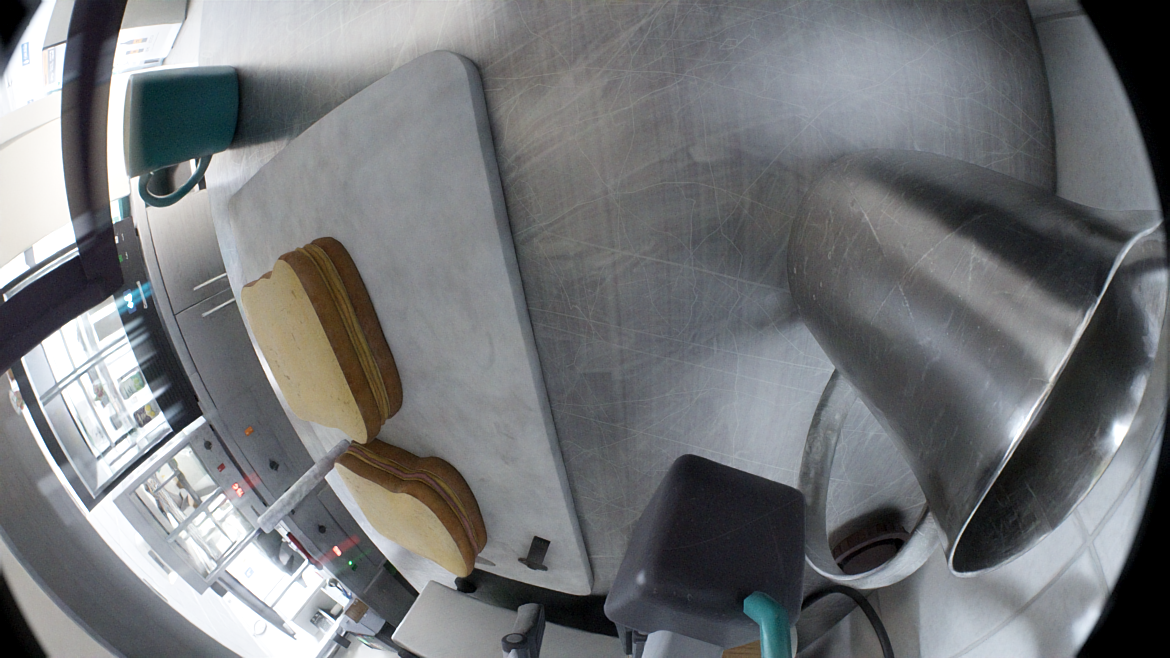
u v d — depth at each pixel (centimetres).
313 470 21.6
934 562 10.4
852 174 6.9
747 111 9.2
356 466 20.3
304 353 15.6
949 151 6.4
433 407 18.7
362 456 21.2
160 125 9.9
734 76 8.8
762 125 9.2
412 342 17.0
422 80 11.0
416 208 13.5
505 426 17.3
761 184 10.1
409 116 11.8
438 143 12.0
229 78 13.8
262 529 16.2
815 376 12.1
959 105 5.3
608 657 23.4
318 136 13.5
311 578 370.7
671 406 15.0
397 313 16.5
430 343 16.6
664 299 13.1
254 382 95.4
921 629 8.3
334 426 17.9
